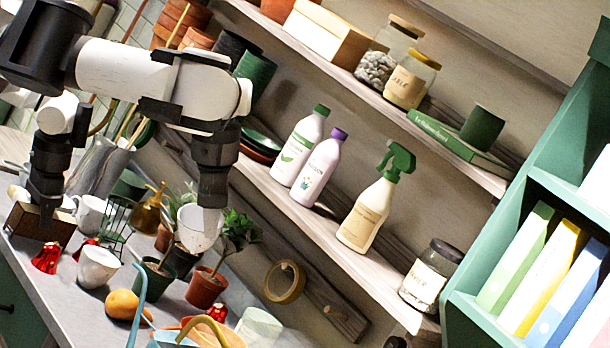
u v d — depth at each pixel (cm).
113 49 168.6
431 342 203.1
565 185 181.8
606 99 186.1
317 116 245.3
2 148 277.9
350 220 226.0
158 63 164.7
